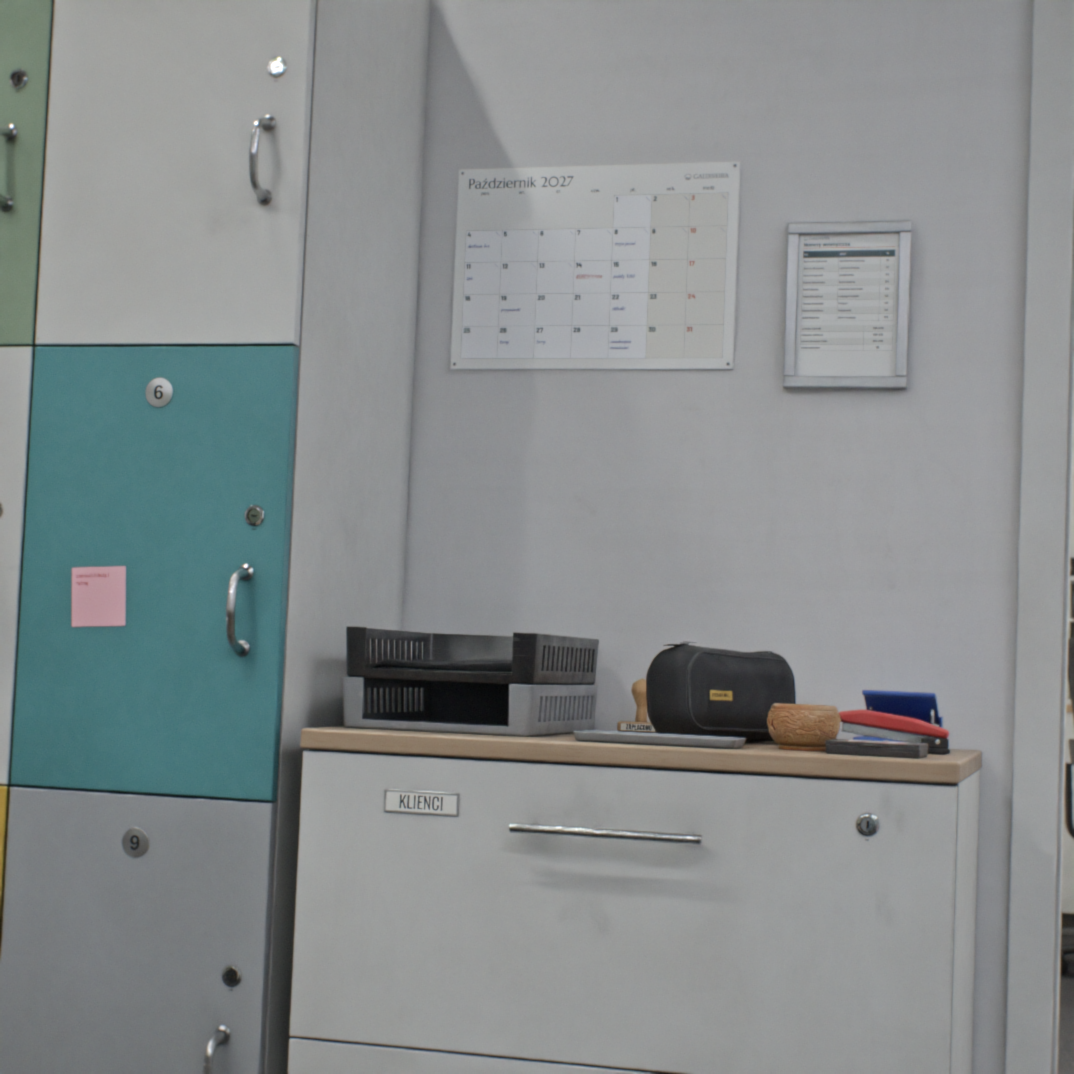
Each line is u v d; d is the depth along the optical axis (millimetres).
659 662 2540
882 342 2784
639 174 2896
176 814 2528
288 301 2535
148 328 2585
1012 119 2761
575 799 2391
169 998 2513
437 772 2439
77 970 2550
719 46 2880
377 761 2461
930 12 2801
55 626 2592
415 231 2955
